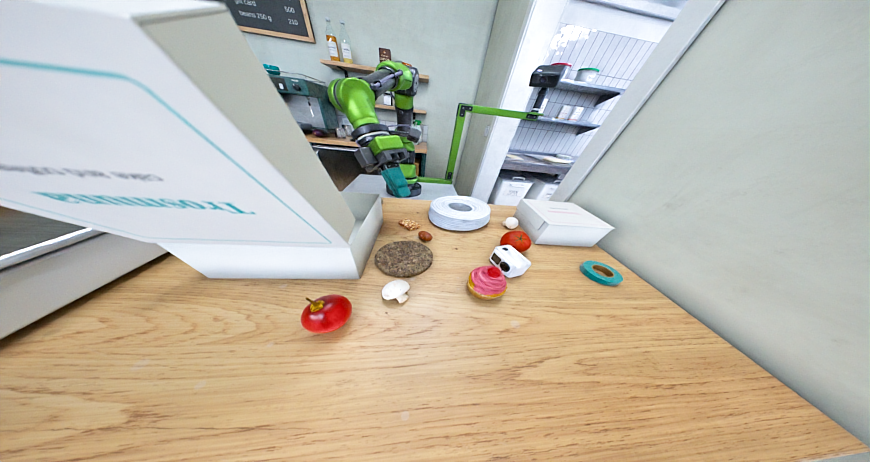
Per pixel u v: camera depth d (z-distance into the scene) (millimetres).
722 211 300
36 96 69
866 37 210
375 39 1511
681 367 238
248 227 179
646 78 406
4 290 180
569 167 1769
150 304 236
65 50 57
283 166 112
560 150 2294
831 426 201
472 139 1845
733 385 226
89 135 84
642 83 413
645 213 401
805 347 230
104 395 164
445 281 322
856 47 214
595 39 1590
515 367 218
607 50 1646
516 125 1278
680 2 1467
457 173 2439
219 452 144
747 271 274
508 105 1188
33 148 90
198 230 184
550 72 577
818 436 192
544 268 382
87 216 155
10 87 66
